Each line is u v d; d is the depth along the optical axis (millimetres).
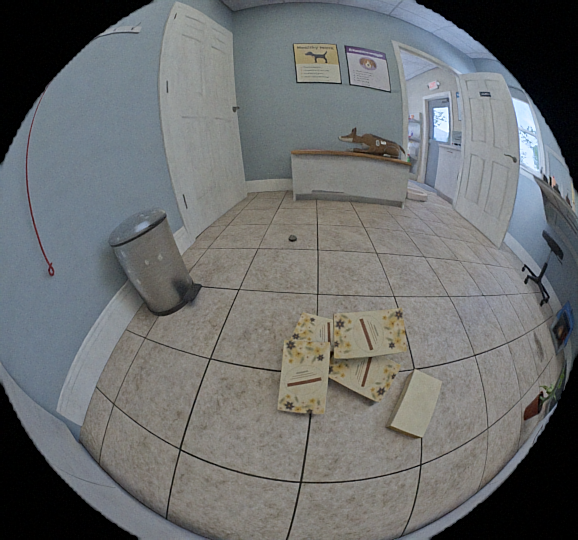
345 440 294
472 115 596
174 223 905
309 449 288
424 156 2536
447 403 283
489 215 951
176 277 614
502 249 878
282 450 290
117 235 407
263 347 529
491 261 752
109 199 453
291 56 867
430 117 1849
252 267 844
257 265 854
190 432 310
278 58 895
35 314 136
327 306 638
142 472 154
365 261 828
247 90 1189
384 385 348
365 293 671
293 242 997
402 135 1252
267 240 1033
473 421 185
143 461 189
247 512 133
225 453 277
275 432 330
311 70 969
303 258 874
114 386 362
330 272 782
